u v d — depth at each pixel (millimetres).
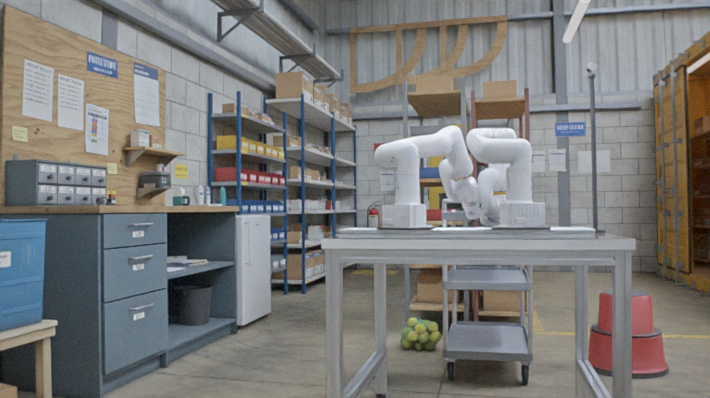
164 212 3164
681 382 2743
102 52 3512
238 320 4132
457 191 2147
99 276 2610
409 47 8347
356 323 4373
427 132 4032
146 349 2934
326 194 8357
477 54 8111
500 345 2997
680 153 6170
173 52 4387
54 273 2662
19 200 2744
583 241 1673
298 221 7238
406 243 1800
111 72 3597
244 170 5067
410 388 2766
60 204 2880
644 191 7378
